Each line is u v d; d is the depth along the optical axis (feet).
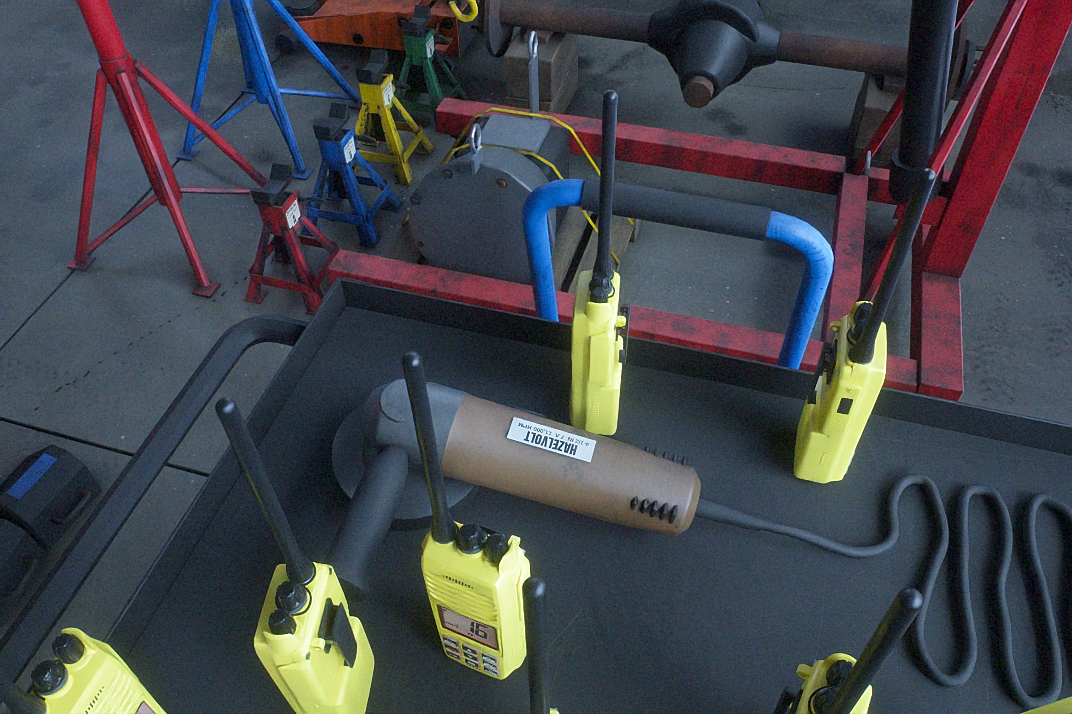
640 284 6.876
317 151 8.211
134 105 6.334
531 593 1.012
